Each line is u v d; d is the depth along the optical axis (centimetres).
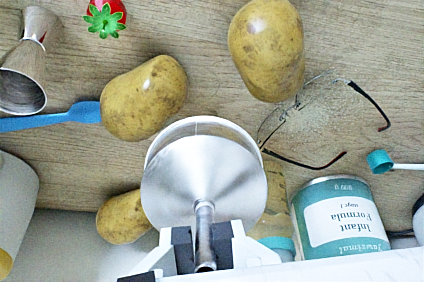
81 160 50.5
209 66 39.3
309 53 38.7
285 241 45.2
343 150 51.8
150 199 21.7
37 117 42.6
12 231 44.2
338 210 52.4
